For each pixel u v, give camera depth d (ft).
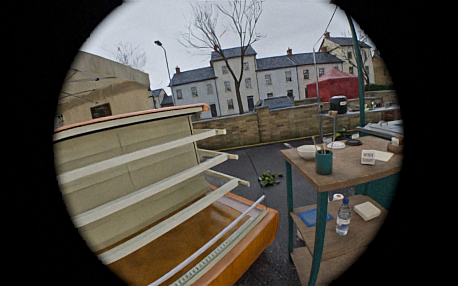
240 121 15.077
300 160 2.427
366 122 14.769
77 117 11.313
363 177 1.625
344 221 2.264
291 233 3.403
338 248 2.117
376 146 2.360
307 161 2.342
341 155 2.314
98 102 10.957
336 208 3.016
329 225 2.633
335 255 2.014
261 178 8.284
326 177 1.784
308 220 2.875
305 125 15.024
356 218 2.598
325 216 1.822
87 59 5.247
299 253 3.446
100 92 10.815
